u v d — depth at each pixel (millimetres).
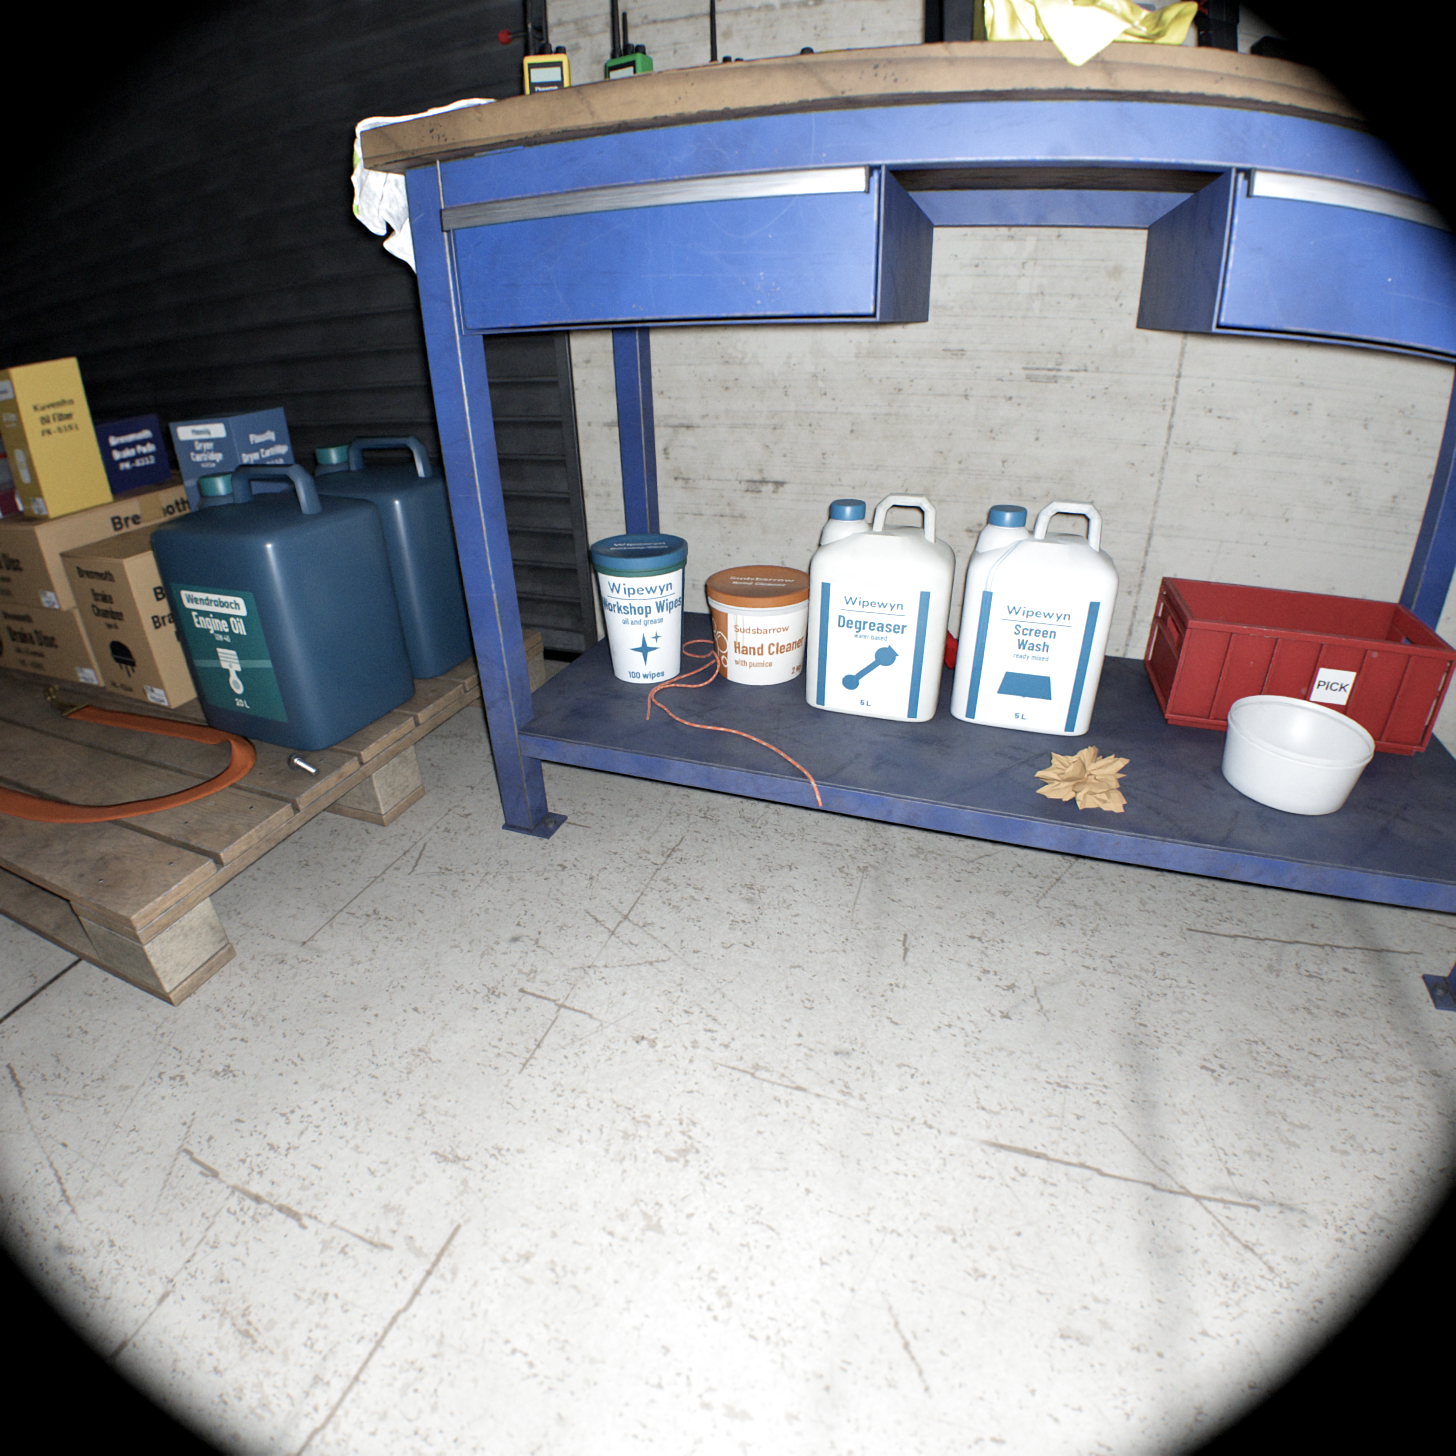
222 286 1695
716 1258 617
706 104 637
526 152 735
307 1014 859
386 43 1322
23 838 927
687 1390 524
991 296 1129
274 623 1024
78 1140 691
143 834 938
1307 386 1025
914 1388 517
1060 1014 835
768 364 1291
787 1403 513
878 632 1034
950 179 960
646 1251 623
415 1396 514
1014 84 554
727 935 966
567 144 718
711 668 1266
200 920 887
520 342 1506
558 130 688
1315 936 909
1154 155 564
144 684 1273
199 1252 603
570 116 679
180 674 1269
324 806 1061
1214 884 1013
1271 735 960
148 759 1116
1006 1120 722
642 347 1285
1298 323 579
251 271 1652
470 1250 622
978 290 1132
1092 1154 682
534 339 1487
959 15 559
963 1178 671
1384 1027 771
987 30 606
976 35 569
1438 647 905
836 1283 594
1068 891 1018
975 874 1057
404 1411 503
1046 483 1221
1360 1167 628
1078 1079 758
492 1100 761
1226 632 973
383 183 838
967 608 1014
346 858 1124
